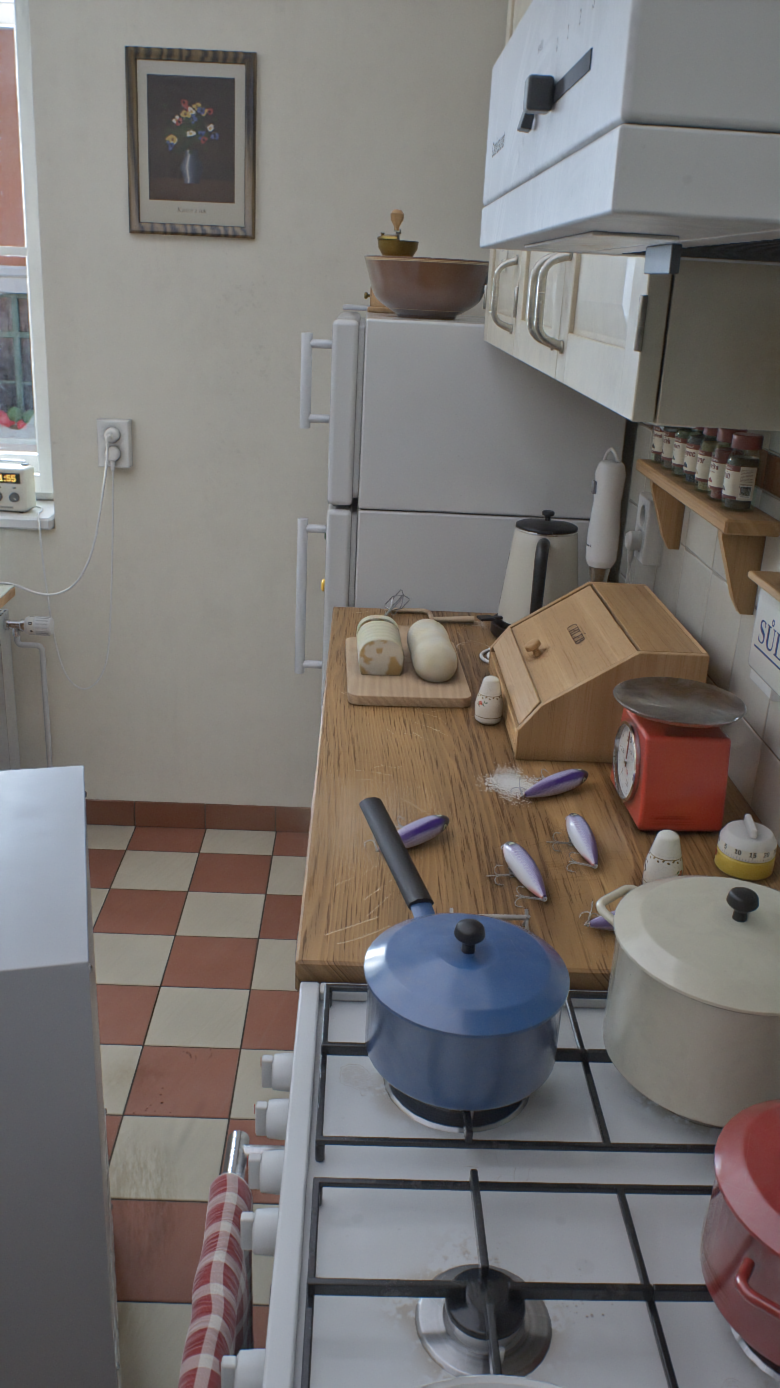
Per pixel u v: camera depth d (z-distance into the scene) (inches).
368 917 45.86
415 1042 34.63
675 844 47.92
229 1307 35.39
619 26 15.14
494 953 36.68
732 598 58.57
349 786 57.58
